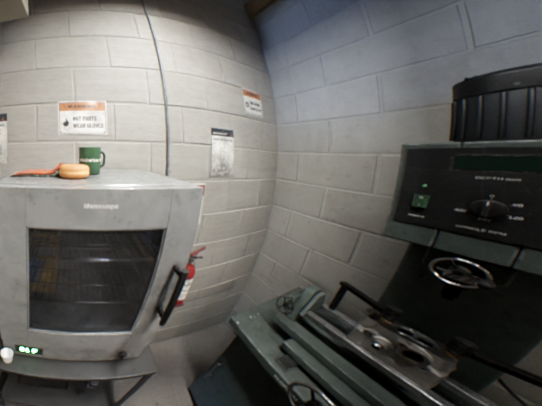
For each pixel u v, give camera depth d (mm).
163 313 324
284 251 362
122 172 667
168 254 358
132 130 839
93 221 399
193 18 629
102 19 800
